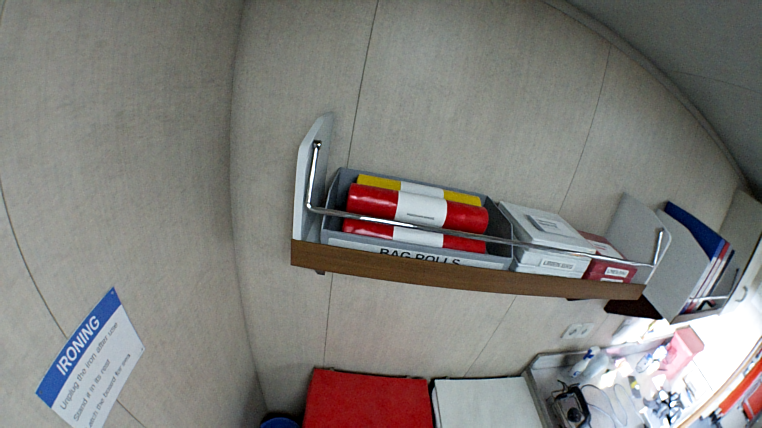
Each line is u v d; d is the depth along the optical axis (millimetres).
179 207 436
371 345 935
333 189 532
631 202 633
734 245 637
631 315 753
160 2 223
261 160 622
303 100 562
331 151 618
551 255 509
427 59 525
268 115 573
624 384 929
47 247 146
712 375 772
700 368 916
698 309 601
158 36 255
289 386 1094
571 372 991
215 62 434
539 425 804
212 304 618
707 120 506
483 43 504
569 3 430
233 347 774
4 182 77
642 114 549
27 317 104
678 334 1048
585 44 480
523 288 509
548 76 530
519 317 893
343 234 459
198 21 329
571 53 496
